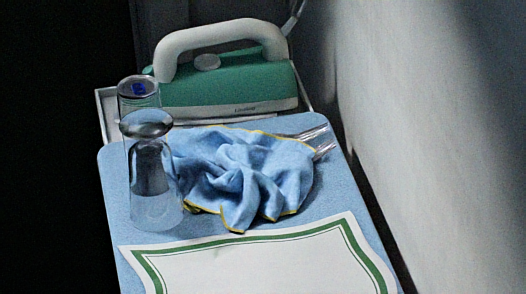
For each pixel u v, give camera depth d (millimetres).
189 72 1988
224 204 1787
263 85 1987
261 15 2382
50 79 2656
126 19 2597
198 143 1878
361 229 1759
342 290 1663
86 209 2857
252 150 1836
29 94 2666
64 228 2859
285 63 1994
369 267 1695
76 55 2636
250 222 1771
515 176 1278
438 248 1607
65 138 2743
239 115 2009
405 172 1710
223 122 2008
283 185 1821
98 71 2652
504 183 1315
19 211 2826
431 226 1623
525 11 1159
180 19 2330
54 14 2575
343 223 1767
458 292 1549
